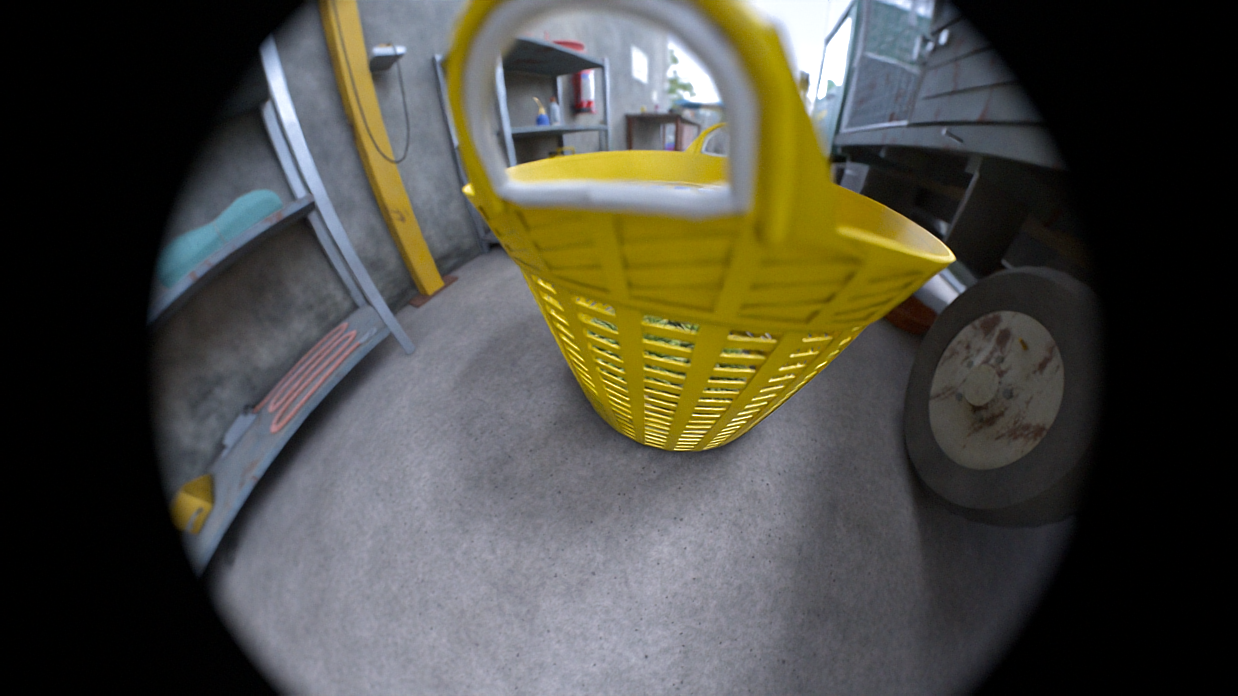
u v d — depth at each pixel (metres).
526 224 0.155
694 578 0.336
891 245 0.083
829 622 0.238
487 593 0.307
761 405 0.314
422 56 0.456
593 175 0.536
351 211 0.573
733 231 0.102
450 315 0.866
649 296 0.169
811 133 0.052
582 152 1.711
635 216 0.111
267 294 0.369
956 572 0.197
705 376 0.241
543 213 0.135
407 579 0.293
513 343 0.740
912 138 0.373
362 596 0.240
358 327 0.629
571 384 0.630
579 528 0.402
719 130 0.502
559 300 0.243
